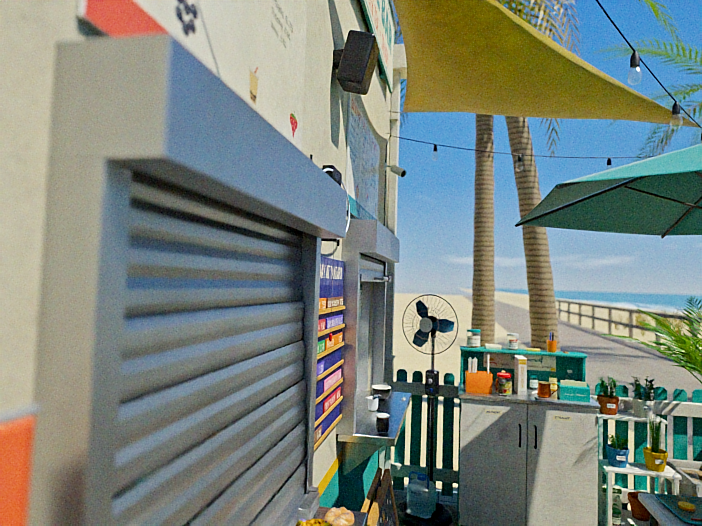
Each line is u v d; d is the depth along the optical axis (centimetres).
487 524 313.3
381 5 311.8
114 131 61.7
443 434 369.8
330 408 205.8
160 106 60.5
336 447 232.8
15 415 50.5
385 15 330.4
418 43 269.1
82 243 61.7
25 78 60.1
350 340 231.0
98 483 61.9
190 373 92.7
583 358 333.6
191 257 93.5
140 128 60.9
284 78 147.1
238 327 112.9
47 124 63.4
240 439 110.9
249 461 116.3
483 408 317.8
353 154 251.1
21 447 51.8
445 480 363.9
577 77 281.2
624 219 254.0
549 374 348.5
